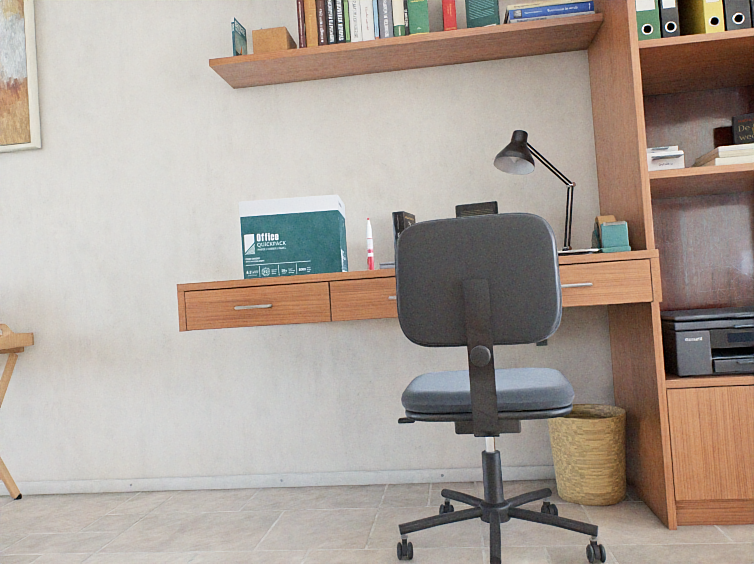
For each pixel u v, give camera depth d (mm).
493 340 1439
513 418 1498
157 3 2466
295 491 2291
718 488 1703
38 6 2530
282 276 1754
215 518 2059
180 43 2450
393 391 2319
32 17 2513
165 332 2434
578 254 1745
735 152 1772
